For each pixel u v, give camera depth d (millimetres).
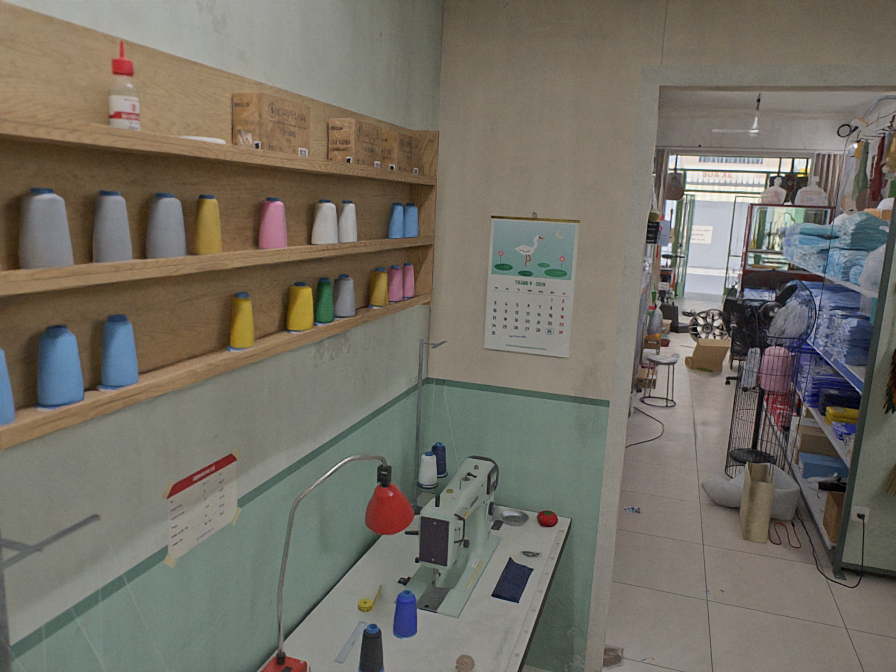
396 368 2234
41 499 975
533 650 2580
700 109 11621
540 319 2357
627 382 2306
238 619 1494
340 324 1607
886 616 3248
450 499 1917
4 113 762
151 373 1118
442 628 1742
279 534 1625
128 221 1065
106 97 1000
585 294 2304
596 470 2391
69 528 886
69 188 956
